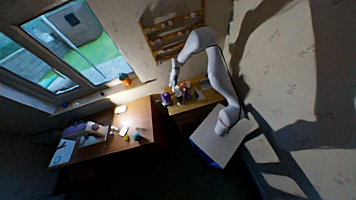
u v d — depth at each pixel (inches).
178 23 28.11
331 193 16.83
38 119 47.05
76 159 38.42
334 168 15.59
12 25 24.30
